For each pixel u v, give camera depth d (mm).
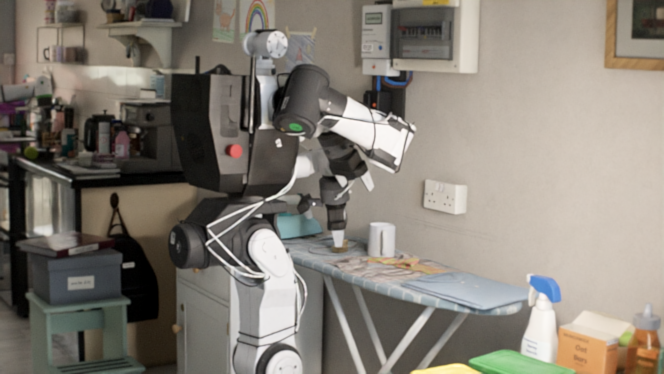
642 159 2138
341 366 3292
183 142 2291
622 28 2153
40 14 6356
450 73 2712
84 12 5509
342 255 2766
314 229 3109
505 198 2546
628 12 2134
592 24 2242
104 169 3969
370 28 2910
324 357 3386
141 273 3969
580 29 2277
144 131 4195
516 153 2500
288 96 2121
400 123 2233
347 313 3242
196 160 2264
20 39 6859
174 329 3466
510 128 2514
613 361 1871
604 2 2204
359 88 3108
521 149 2482
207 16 4058
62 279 3478
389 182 2995
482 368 1887
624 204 2192
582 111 2290
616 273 2223
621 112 2184
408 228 2923
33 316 3593
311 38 3342
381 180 3031
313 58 3338
